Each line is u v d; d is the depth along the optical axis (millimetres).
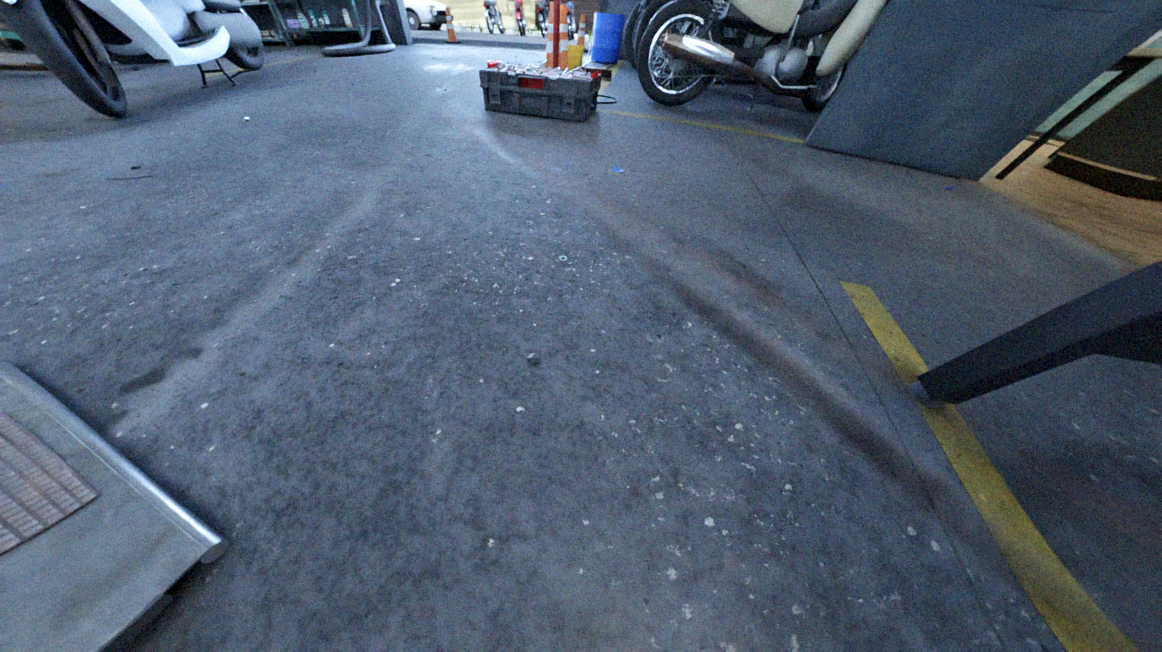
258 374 377
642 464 337
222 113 1285
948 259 726
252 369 381
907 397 418
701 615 246
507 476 319
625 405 387
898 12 954
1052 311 283
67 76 1004
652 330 481
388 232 628
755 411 391
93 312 421
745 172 1034
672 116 1565
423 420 355
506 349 437
